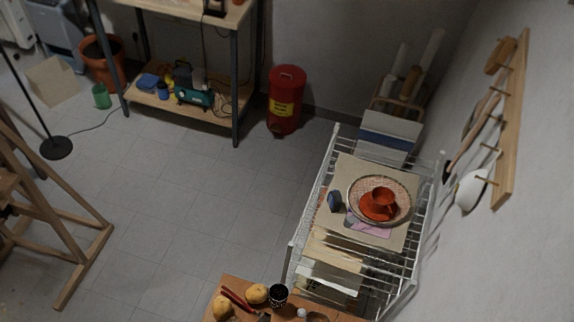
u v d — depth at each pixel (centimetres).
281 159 274.5
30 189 169.8
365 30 231.3
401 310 141.4
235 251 241.8
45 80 298.0
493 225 88.1
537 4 110.3
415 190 145.5
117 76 262.3
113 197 259.1
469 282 90.3
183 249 242.2
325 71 261.3
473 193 100.6
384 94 225.9
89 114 292.3
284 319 135.2
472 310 83.7
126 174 267.6
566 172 66.2
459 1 203.7
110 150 277.0
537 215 70.7
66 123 288.1
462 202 104.3
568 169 66.0
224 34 264.1
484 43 157.2
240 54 272.4
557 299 57.1
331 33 239.4
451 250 110.3
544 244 65.3
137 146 278.8
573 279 55.1
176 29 270.7
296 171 269.9
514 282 70.6
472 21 199.7
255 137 283.4
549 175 71.4
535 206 72.6
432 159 179.4
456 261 103.4
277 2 235.2
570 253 57.7
